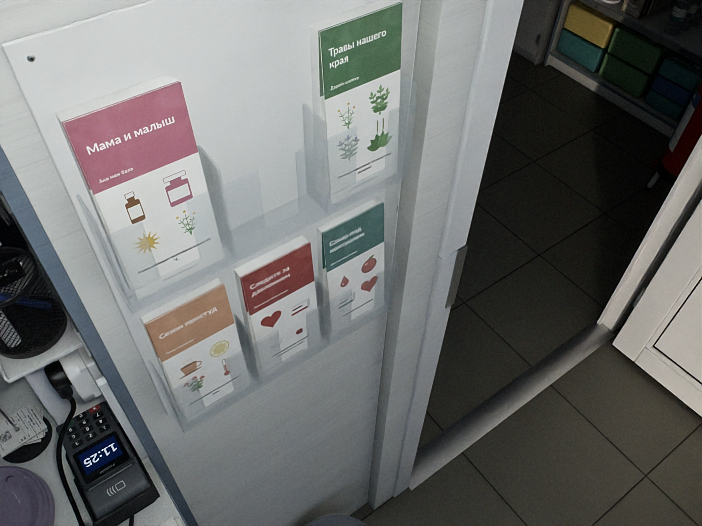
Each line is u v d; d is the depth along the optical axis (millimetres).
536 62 3292
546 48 3265
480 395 2038
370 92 660
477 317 2239
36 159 509
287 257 769
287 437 1169
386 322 1116
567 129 2956
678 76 2758
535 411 2005
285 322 845
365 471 1604
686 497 1837
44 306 720
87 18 463
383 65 649
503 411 1994
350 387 1199
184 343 749
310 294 843
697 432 1971
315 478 1408
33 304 653
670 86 2810
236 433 1033
